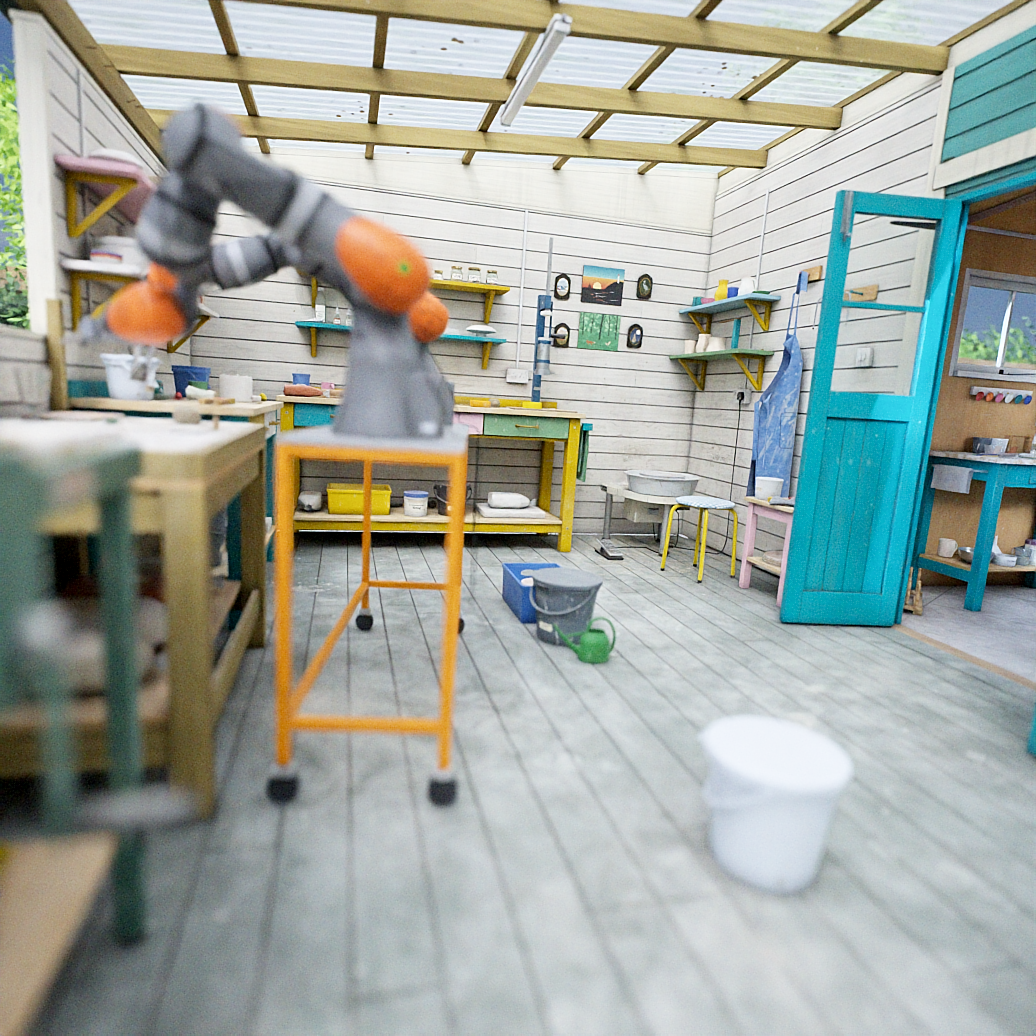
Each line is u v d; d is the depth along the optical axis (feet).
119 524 3.304
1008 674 8.599
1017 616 11.397
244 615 6.937
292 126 11.555
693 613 10.421
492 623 9.374
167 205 4.431
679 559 14.137
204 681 4.598
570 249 14.953
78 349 7.847
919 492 10.089
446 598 4.848
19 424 5.152
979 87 9.068
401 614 9.513
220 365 13.658
